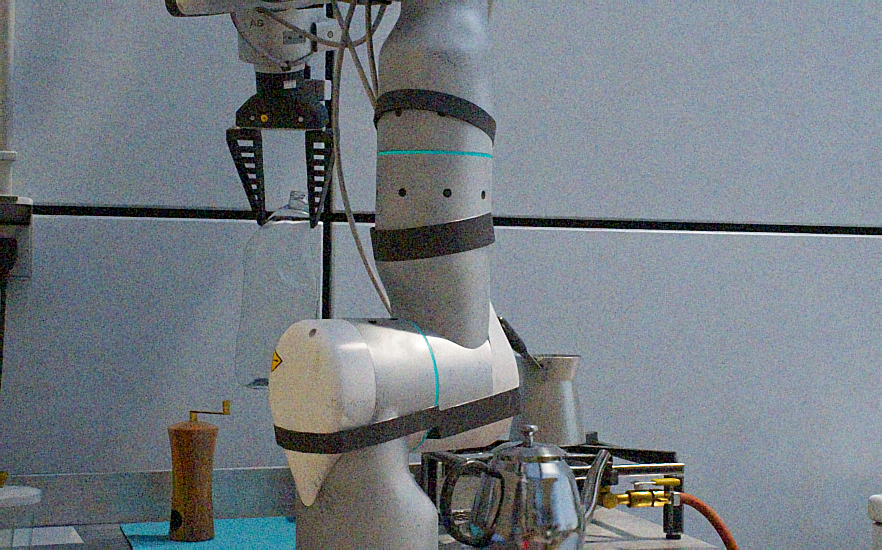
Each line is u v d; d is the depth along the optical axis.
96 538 1.846
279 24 1.717
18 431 2.000
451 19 1.258
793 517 2.377
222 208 2.092
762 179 2.365
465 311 1.251
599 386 2.271
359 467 1.185
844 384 2.409
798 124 2.386
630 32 2.293
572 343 2.258
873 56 2.432
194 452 1.815
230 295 2.092
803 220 2.388
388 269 1.258
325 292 2.156
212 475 2.001
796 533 2.378
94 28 2.036
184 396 2.071
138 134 2.054
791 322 2.379
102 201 2.037
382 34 2.167
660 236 2.306
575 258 2.261
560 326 2.252
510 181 2.228
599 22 2.277
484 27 1.277
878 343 2.430
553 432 1.932
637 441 2.291
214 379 2.084
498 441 2.012
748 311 2.354
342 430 1.175
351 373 1.173
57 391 2.016
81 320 2.027
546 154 2.247
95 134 2.035
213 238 2.086
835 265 2.406
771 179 2.370
